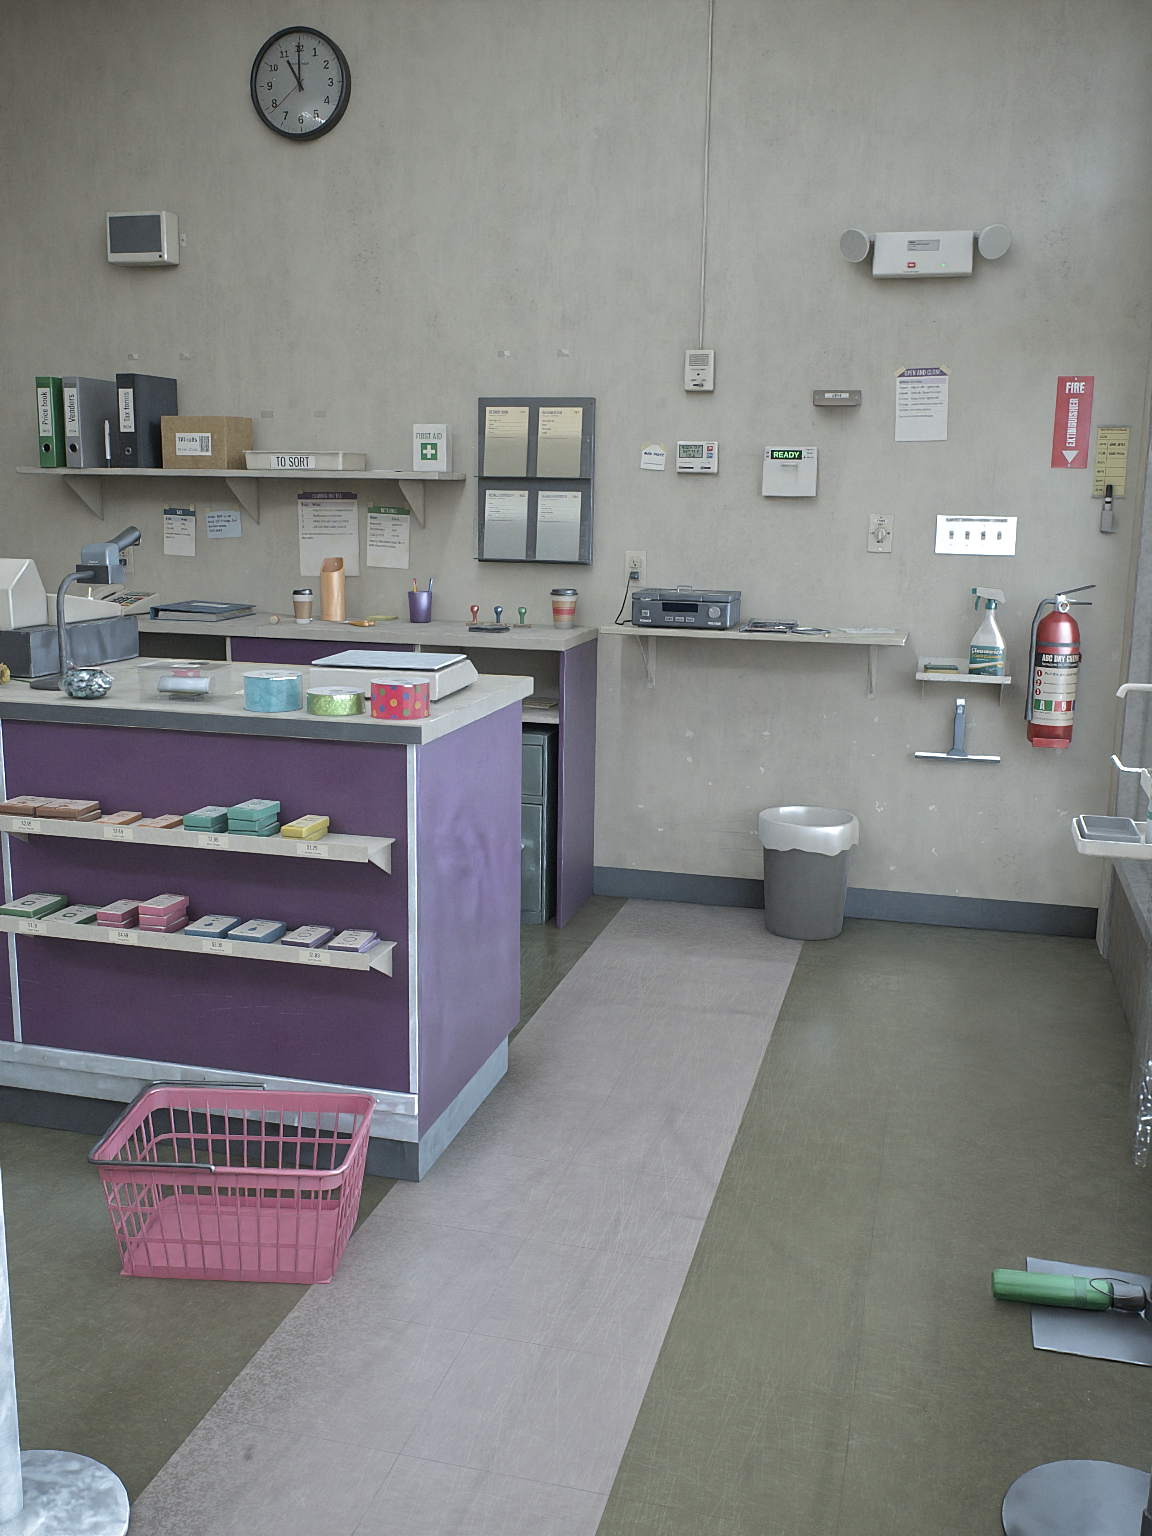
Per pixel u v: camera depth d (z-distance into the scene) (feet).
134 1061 9.352
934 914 14.708
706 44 13.741
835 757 14.684
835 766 14.701
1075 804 14.154
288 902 8.883
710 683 14.879
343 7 14.573
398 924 8.714
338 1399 6.952
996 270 13.447
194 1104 8.737
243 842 8.387
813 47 13.501
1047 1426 6.833
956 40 13.176
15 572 10.095
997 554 13.897
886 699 14.442
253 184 15.162
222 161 15.204
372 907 8.739
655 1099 10.420
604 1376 7.164
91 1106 9.676
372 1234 8.485
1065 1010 12.347
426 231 14.776
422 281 14.884
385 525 15.468
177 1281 7.955
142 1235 8.361
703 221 14.017
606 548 14.901
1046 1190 9.149
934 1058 11.255
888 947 13.981
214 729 8.716
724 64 13.732
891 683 14.400
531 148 14.347
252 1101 8.714
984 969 13.378
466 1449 6.605
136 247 15.315
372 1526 6.108
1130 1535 6.097
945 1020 12.070
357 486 15.484
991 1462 6.573
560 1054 11.219
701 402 14.375
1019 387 13.582
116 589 15.871
